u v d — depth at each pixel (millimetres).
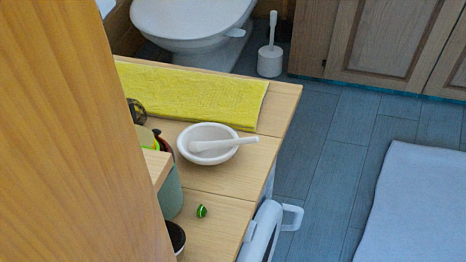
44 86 102
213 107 1035
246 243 1082
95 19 113
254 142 906
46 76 101
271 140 992
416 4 1787
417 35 1912
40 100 102
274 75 2316
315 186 1943
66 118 113
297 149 2058
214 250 843
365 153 2044
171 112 1025
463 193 1907
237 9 1944
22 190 105
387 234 1795
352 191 1928
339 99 2235
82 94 117
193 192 916
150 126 1016
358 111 2189
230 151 920
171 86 1075
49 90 104
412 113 2181
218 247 846
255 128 1005
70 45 106
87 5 108
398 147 2037
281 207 1268
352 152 2047
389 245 1771
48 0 95
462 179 1948
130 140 152
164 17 1909
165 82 1082
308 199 1906
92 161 132
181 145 931
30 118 100
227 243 851
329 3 1894
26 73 95
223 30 1881
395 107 2204
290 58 2195
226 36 1951
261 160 961
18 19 88
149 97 1054
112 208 154
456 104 2214
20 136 99
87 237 143
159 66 1127
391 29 1908
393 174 1952
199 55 2070
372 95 2250
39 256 120
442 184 1933
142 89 1069
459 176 1957
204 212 884
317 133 2111
